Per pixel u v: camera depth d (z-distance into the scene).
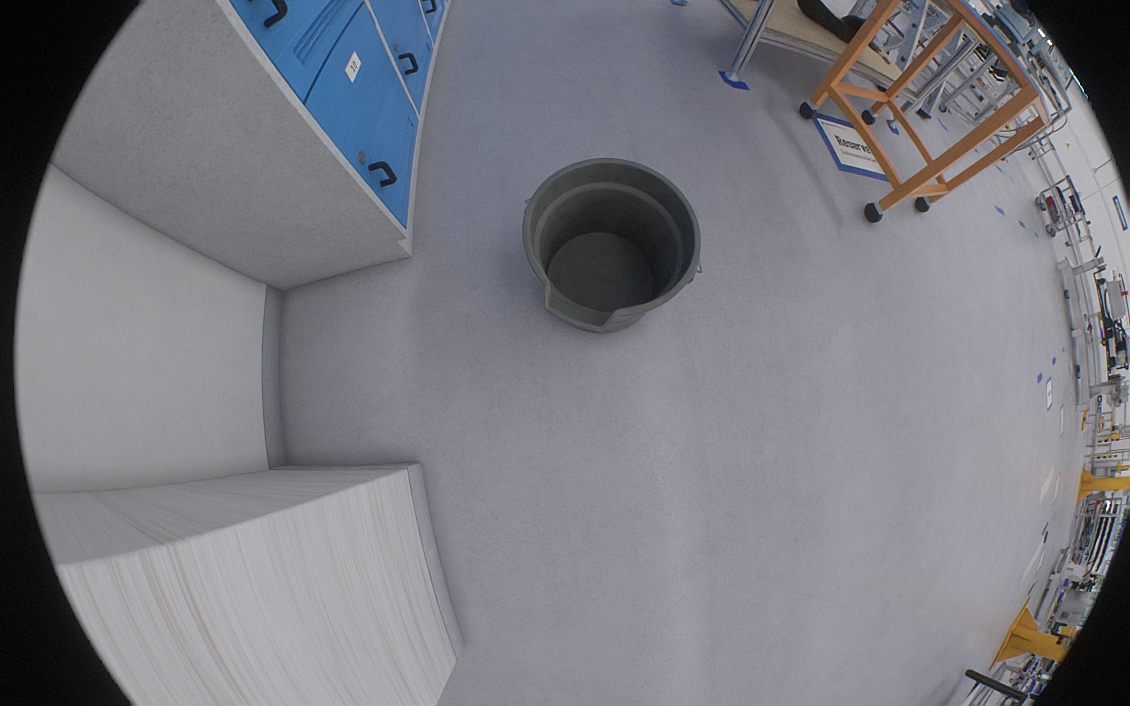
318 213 0.509
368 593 0.398
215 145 0.239
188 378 0.410
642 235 0.750
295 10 0.182
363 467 0.668
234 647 0.125
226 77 0.157
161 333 0.334
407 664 0.408
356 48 0.372
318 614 0.274
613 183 0.630
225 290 0.537
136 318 0.260
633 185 0.624
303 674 0.192
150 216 0.247
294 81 0.249
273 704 0.121
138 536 0.088
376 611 0.398
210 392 0.476
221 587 0.151
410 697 0.362
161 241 0.309
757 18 0.643
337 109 0.370
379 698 0.291
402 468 0.653
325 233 0.580
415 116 0.717
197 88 0.136
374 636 0.363
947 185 0.712
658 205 0.629
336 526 0.381
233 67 0.152
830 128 0.942
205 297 0.469
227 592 0.156
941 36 0.330
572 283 0.795
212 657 0.091
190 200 0.295
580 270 0.800
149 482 0.249
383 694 0.305
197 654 0.076
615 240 0.814
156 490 0.236
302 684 0.181
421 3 0.610
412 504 0.643
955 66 0.442
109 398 0.180
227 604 0.148
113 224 0.158
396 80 0.570
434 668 0.485
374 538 0.469
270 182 0.376
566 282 0.795
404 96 0.629
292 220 0.496
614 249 0.811
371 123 0.492
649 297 0.798
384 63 0.494
